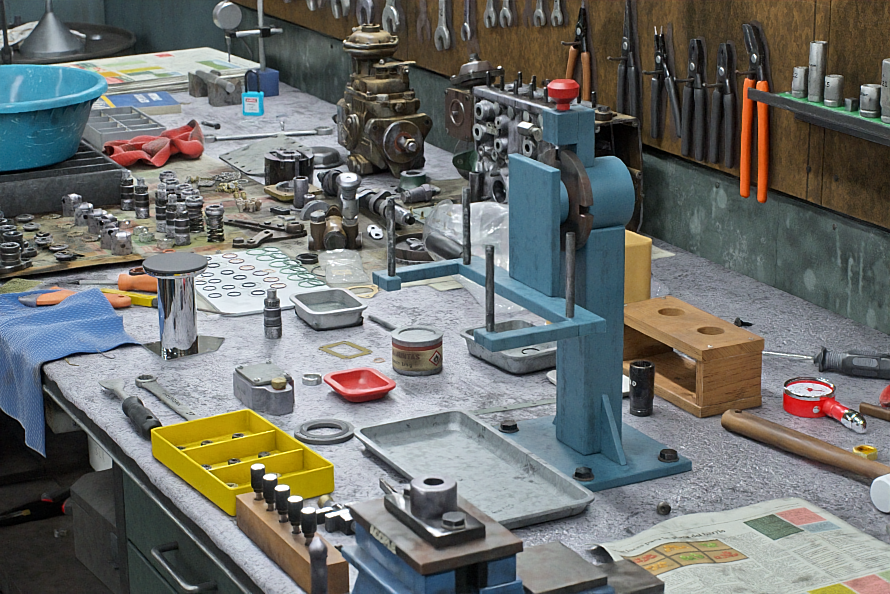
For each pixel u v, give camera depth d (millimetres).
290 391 2352
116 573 3464
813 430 2286
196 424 2250
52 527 3773
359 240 3031
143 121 3841
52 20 4920
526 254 2123
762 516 2045
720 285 2843
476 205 3204
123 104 4045
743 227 2877
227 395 2420
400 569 1538
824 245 2713
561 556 1646
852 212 2620
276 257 2972
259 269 2926
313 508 1908
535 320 2694
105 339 2628
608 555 1963
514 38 3362
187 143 3612
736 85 2809
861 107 2479
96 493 3541
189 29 4874
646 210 3103
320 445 2257
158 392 2414
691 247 3005
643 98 3032
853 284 2669
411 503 1553
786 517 2040
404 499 1584
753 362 2342
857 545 1968
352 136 3498
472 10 3478
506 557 1530
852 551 1954
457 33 3544
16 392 2676
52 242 3053
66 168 3332
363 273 2914
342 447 2250
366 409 2368
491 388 2435
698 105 2873
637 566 1687
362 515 1580
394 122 3444
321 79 4157
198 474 2120
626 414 2343
